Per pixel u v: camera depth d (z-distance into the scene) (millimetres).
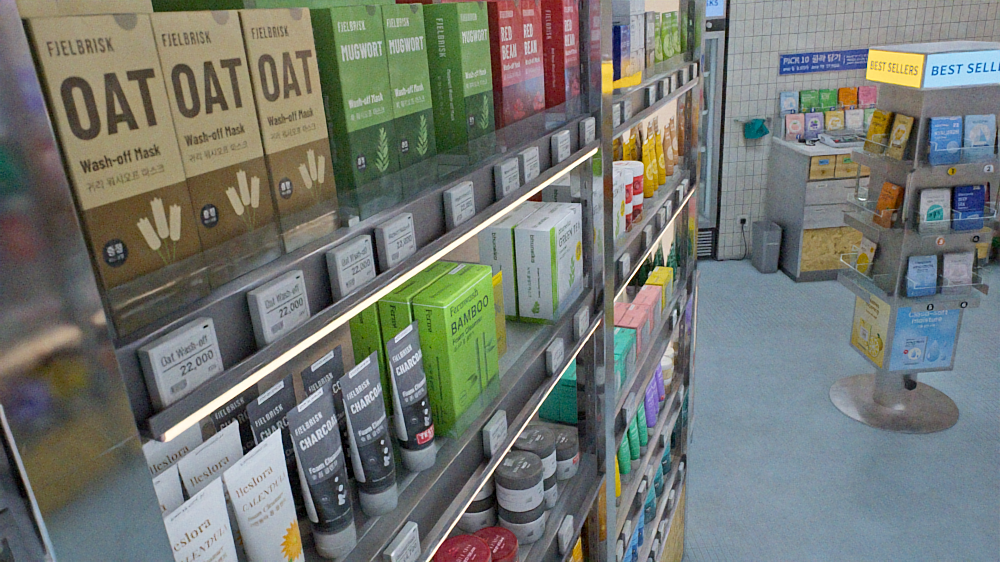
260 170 485
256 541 528
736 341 4062
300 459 590
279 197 503
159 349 388
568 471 1250
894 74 2811
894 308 3021
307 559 636
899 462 2939
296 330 486
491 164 786
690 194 1952
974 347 3817
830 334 4069
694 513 2728
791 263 4839
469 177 740
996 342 3854
